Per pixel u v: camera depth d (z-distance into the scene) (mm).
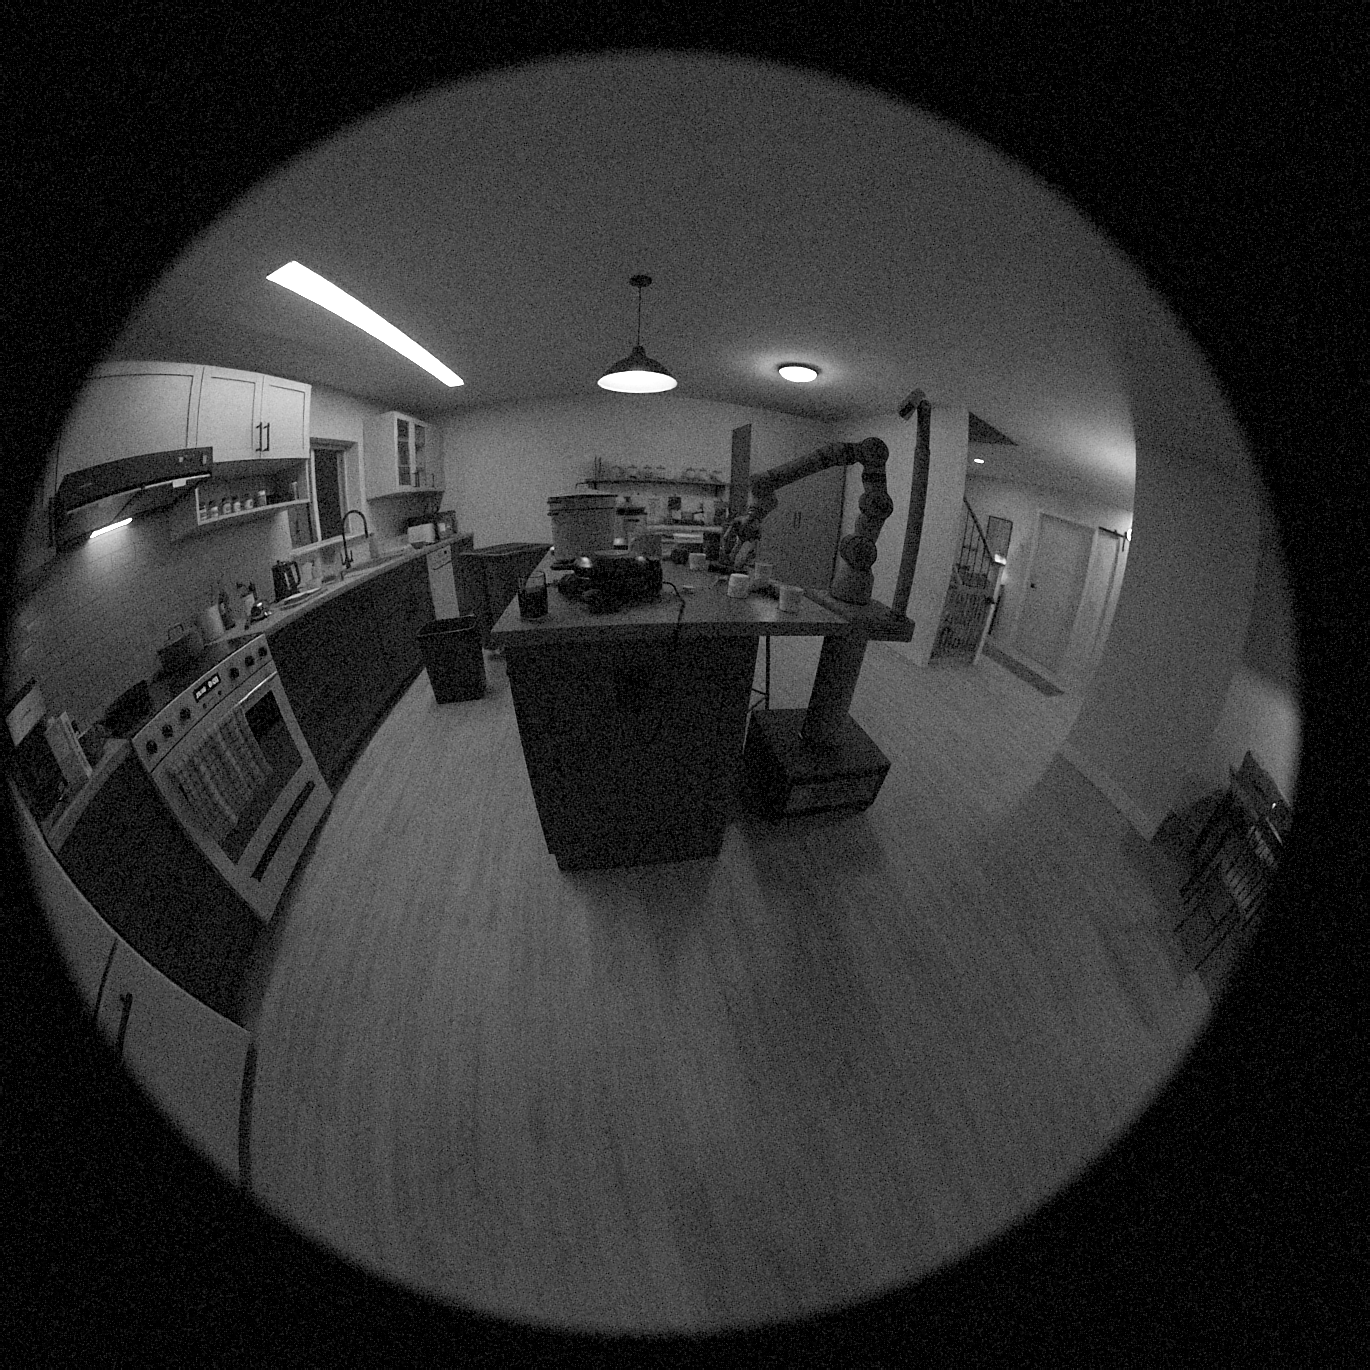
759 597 1081
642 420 3486
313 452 1644
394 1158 247
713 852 1324
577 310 1387
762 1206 249
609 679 914
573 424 3400
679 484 3911
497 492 3637
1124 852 838
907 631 1059
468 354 1755
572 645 850
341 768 1586
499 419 3215
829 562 4043
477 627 2228
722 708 1002
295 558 1616
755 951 988
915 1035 621
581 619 856
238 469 828
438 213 354
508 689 2435
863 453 935
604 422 3441
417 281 739
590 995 858
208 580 904
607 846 1214
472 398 2821
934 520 2507
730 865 1300
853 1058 616
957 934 892
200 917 422
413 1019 678
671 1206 277
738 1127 490
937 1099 398
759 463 3391
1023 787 1502
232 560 1059
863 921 1034
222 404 500
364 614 1808
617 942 1025
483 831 1391
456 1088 525
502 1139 418
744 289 1112
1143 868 671
